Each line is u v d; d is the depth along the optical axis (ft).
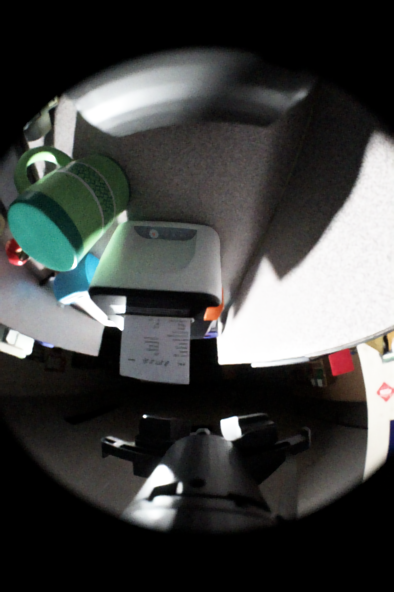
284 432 6.011
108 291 0.317
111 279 0.328
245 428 0.229
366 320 0.167
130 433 6.192
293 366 8.891
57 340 0.983
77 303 1.240
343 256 0.227
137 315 0.432
